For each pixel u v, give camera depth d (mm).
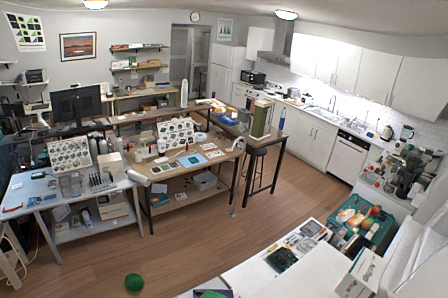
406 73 2572
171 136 2582
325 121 3547
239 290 1179
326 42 3506
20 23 3097
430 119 2452
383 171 2201
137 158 2266
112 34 4082
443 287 422
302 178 3642
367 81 3067
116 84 4500
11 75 3269
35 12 3146
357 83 3218
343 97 3792
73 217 2081
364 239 1351
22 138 1791
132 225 2479
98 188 1830
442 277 446
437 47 2516
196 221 2674
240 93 5140
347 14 2008
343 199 3161
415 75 2496
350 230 1527
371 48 3148
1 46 3082
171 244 2316
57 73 3722
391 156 2519
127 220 2243
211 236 2481
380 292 468
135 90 4590
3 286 1666
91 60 4045
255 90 4725
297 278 503
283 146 2905
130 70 4624
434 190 1339
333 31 3640
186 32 7421
